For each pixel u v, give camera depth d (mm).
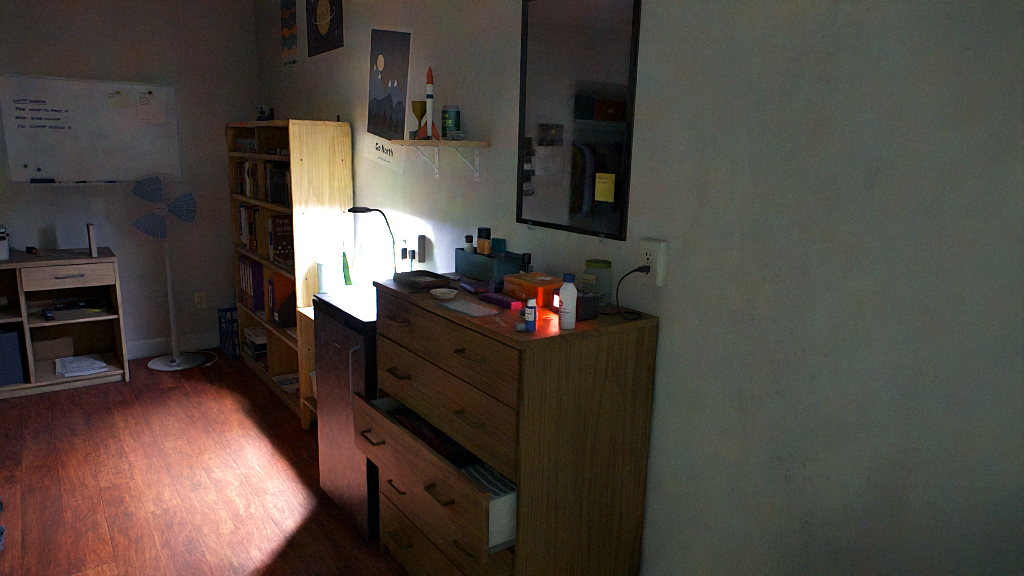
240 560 2264
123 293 4189
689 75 1600
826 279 1375
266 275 3700
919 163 1209
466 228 2494
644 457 1816
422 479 1773
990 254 1134
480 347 1627
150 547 2321
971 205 1150
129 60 3973
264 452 3054
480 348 1627
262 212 3622
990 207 1127
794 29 1374
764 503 1555
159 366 4105
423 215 2757
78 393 3687
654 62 1682
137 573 2180
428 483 1746
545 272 2134
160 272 4290
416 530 2041
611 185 1839
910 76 1206
